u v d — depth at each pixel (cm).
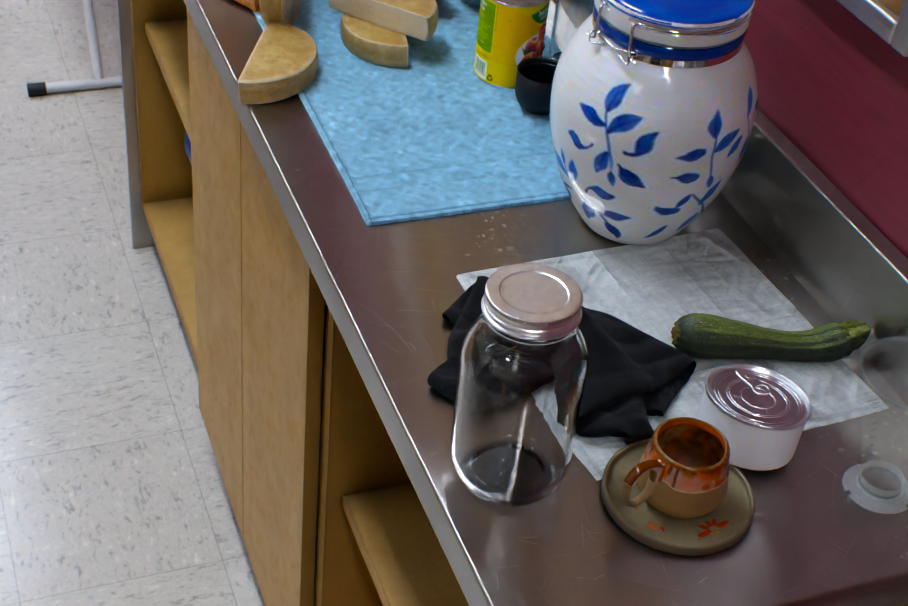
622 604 106.0
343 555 176.8
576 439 119.4
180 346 265.8
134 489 236.9
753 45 145.0
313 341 157.2
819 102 135.8
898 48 120.1
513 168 150.5
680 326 127.2
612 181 132.9
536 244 140.9
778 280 139.4
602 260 139.5
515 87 158.8
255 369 187.0
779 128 142.8
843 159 133.6
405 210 142.9
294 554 181.3
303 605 183.5
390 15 164.9
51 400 251.8
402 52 163.6
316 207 142.8
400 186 146.2
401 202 144.0
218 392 217.1
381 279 134.5
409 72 164.5
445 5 178.5
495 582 106.7
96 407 251.4
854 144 131.7
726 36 126.1
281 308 166.6
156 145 273.0
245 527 212.7
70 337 265.4
